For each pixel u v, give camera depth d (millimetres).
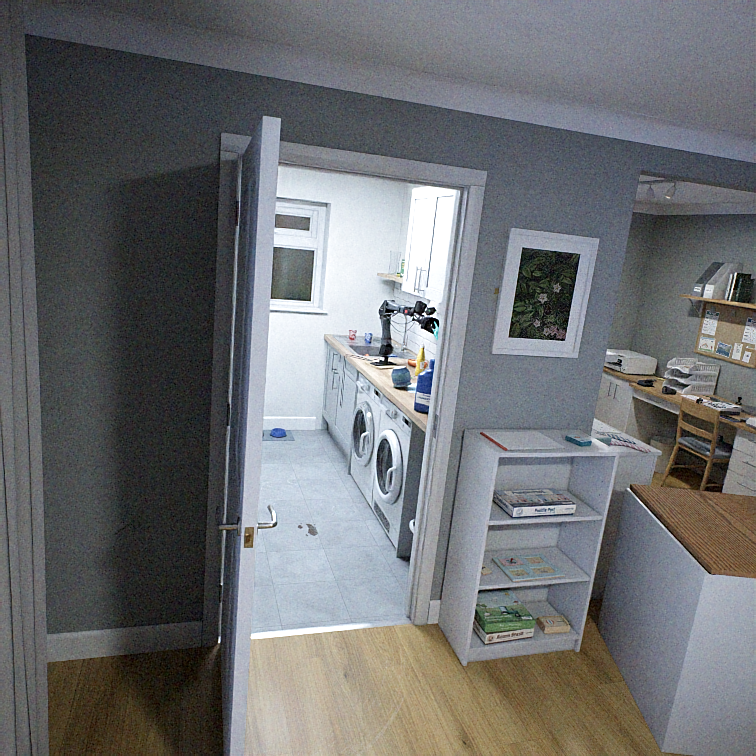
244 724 1705
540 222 2571
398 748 2182
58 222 2060
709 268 5296
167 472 2382
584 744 2286
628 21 1553
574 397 2845
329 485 4404
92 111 2008
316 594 3060
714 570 2107
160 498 2400
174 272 2206
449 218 3538
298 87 2170
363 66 2163
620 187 2638
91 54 1968
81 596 2407
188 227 2181
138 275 2174
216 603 2568
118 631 2476
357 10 1669
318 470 4661
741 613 2142
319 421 5622
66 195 2047
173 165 2117
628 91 2180
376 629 2834
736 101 2167
